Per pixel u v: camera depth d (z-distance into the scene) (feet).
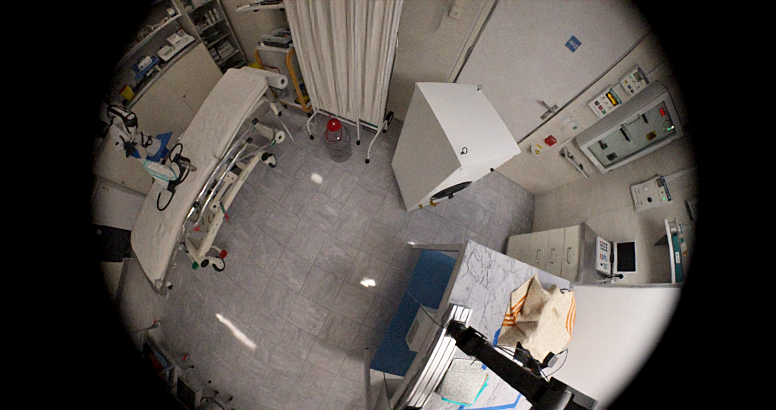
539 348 1.196
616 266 1.785
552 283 1.927
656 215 1.224
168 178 1.877
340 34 2.200
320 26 2.073
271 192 4.469
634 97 1.302
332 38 2.297
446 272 3.839
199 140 2.403
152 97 2.038
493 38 2.464
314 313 3.569
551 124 3.361
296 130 5.330
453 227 5.064
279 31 2.848
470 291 1.747
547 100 2.934
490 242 5.088
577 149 3.378
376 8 1.751
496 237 5.187
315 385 2.689
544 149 4.137
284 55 3.458
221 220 3.302
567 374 0.982
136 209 2.216
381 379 3.096
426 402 1.070
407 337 3.043
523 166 5.234
